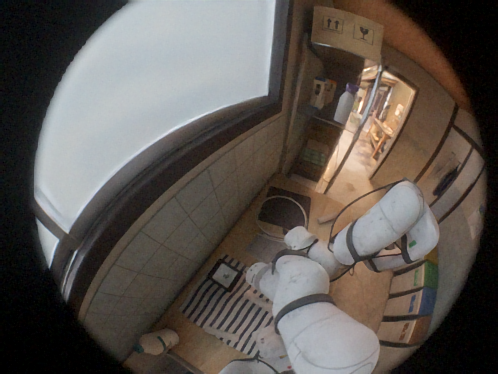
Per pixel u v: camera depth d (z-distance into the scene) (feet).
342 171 7.144
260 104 1.360
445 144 1.989
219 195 1.281
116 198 0.442
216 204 1.299
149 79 0.377
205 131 0.872
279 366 0.313
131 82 0.301
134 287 0.542
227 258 1.632
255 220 2.054
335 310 0.282
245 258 1.657
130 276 0.513
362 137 11.587
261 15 0.539
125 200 0.456
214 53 0.583
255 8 0.437
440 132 2.024
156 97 0.476
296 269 0.540
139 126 0.475
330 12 0.504
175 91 0.555
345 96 1.451
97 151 0.297
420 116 2.696
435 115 1.864
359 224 0.623
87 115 0.171
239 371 0.214
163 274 0.864
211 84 0.741
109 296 0.288
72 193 0.186
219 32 0.474
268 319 1.114
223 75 0.773
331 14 0.528
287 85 1.477
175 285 1.087
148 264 0.679
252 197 2.209
